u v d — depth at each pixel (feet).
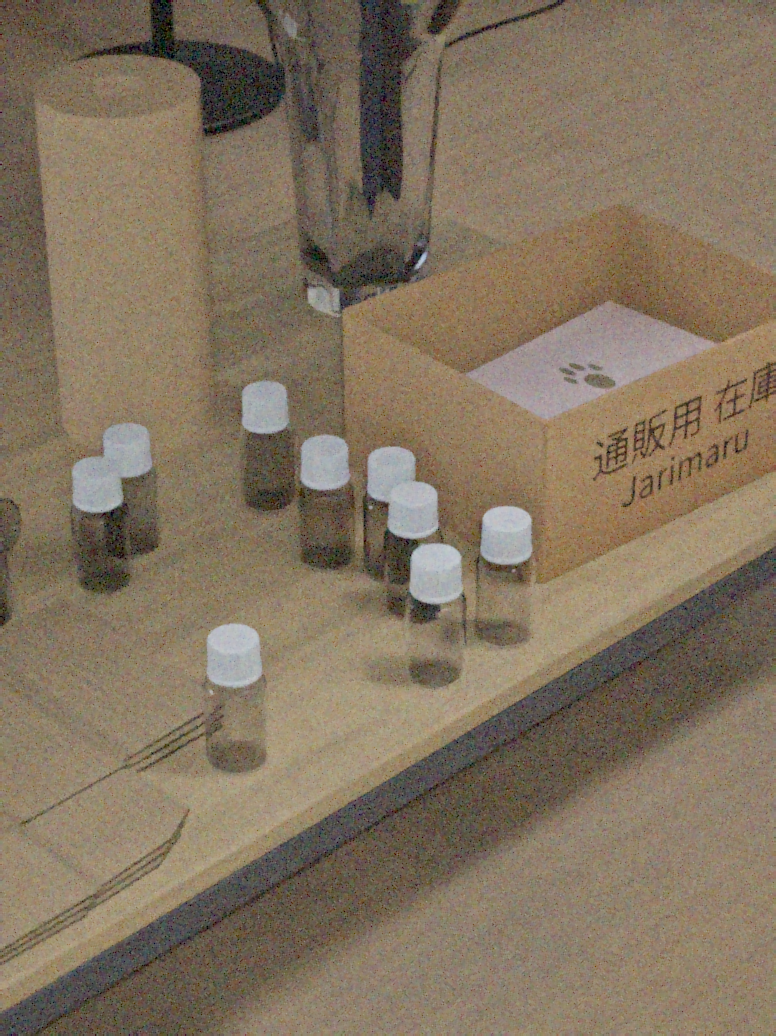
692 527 5.314
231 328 6.110
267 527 5.321
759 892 5.093
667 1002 4.817
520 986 4.856
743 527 5.314
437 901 5.072
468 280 5.550
